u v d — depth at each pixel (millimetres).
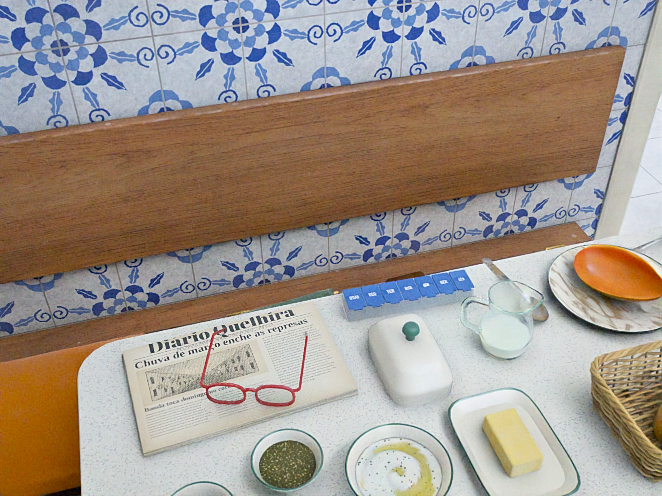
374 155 1489
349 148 1462
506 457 910
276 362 1060
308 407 1007
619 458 942
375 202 1564
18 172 1294
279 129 1390
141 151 1337
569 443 961
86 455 956
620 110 1642
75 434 1268
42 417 1296
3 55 1196
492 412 992
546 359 1073
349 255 1677
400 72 1424
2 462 1231
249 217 1495
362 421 992
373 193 1548
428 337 1034
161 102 1323
